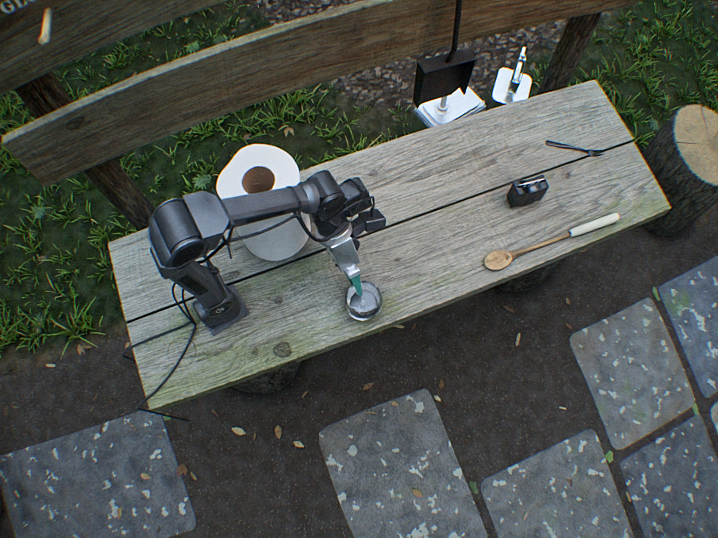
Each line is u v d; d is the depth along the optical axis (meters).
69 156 0.912
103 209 1.992
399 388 1.767
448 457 1.691
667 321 1.816
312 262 1.233
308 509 1.646
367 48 0.969
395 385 1.770
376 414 1.740
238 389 1.748
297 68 0.952
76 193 2.018
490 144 1.325
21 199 2.018
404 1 0.882
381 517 1.634
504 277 1.216
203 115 0.972
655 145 1.731
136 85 0.830
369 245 1.244
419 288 1.211
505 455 1.689
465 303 1.854
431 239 1.247
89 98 0.820
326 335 1.180
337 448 1.707
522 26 1.055
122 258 1.244
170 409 1.751
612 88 2.145
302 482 1.674
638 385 1.745
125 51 2.244
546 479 1.657
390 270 1.225
